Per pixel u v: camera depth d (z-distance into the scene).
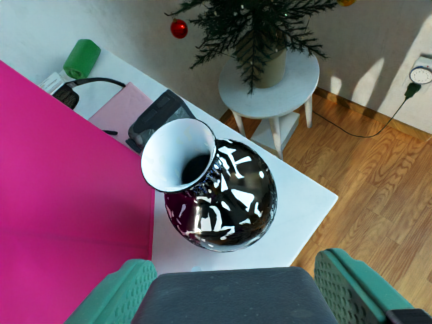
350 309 0.083
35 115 0.209
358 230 0.919
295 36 0.586
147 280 0.108
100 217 0.257
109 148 0.295
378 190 0.958
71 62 0.508
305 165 1.085
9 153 0.181
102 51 0.591
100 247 0.247
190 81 0.979
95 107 0.505
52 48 0.585
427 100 0.843
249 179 0.188
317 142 1.116
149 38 0.754
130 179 0.320
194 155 0.189
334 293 0.096
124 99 0.489
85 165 0.252
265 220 0.200
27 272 0.174
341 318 0.091
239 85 0.846
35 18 0.534
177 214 0.194
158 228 0.347
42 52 0.574
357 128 1.091
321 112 1.176
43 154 0.207
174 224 0.201
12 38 0.523
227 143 0.210
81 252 0.223
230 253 0.304
